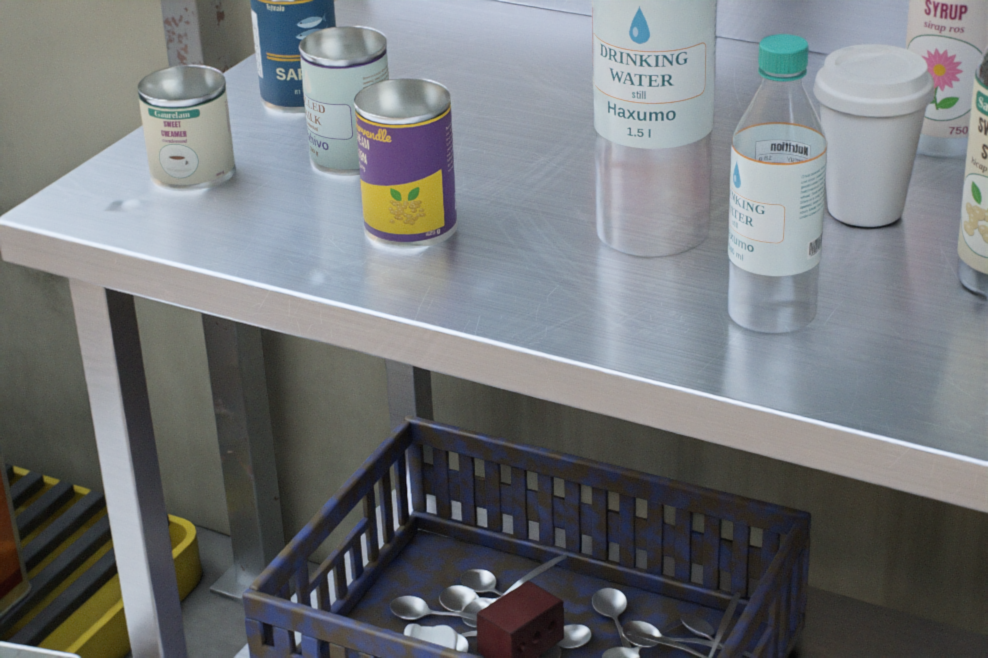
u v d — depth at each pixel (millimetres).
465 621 2030
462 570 2113
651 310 1421
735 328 1395
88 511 2550
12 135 2458
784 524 1944
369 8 1956
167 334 2497
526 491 2087
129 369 1679
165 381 2542
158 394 2561
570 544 2093
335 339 1463
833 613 2047
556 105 1737
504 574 2104
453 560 2128
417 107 1532
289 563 1909
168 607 1817
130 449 1707
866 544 2123
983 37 1559
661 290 1445
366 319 1438
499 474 2092
